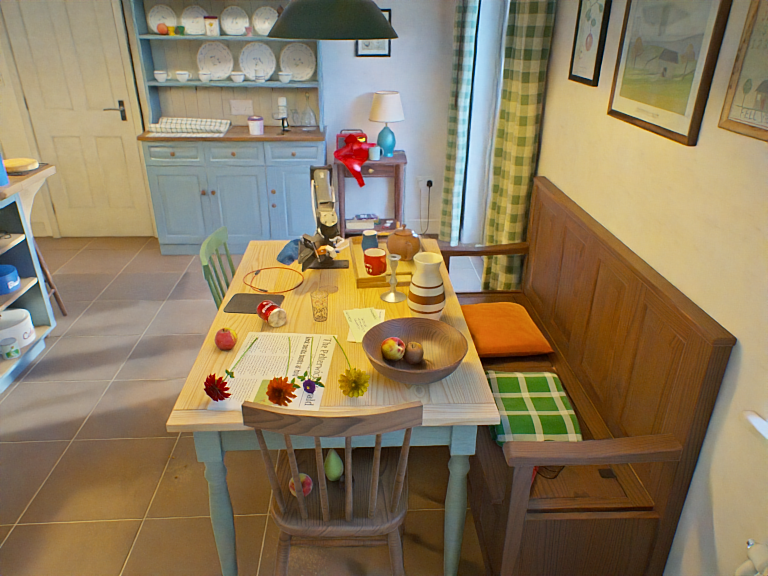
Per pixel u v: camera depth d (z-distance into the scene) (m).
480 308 2.437
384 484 1.671
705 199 1.435
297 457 1.770
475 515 2.026
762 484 1.254
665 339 1.543
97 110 4.329
